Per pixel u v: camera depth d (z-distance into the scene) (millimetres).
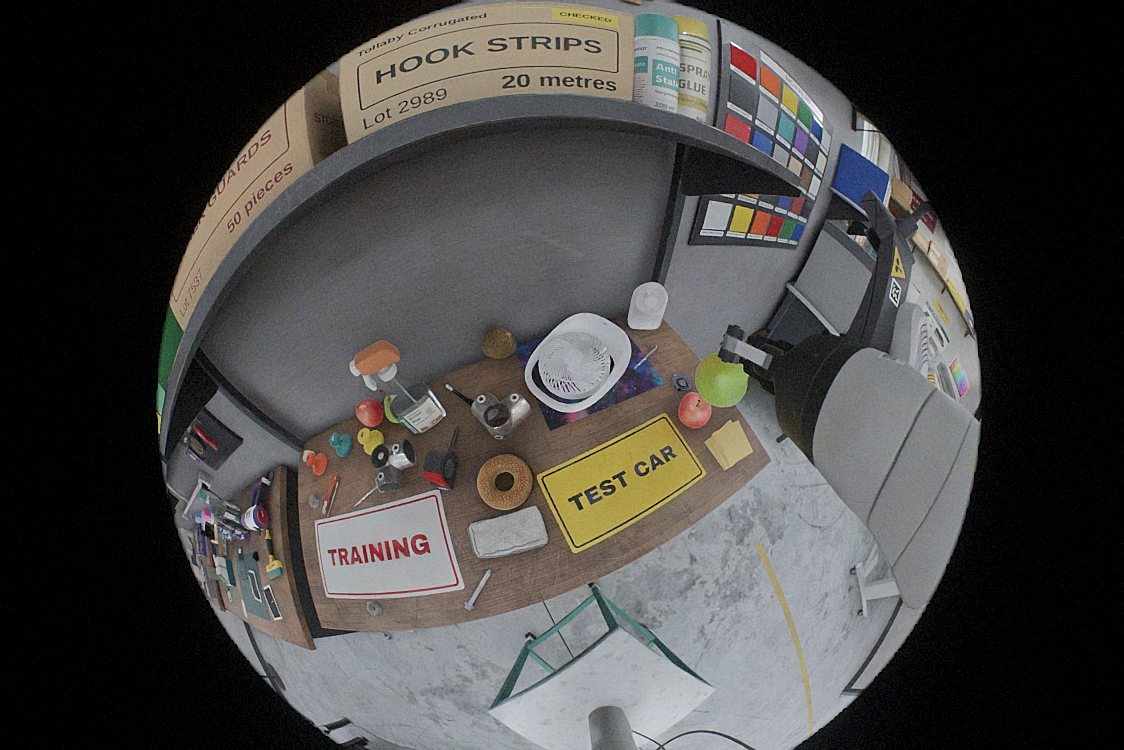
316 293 279
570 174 339
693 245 571
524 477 424
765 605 862
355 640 690
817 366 84
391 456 417
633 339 637
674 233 477
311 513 376
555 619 962
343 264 279
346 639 667
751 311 1066
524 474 428
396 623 285
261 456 399
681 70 91
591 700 311
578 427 511
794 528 1090
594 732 198
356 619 265
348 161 55
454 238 362
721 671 671
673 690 304
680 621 913
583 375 543
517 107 75
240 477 352
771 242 648
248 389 263
